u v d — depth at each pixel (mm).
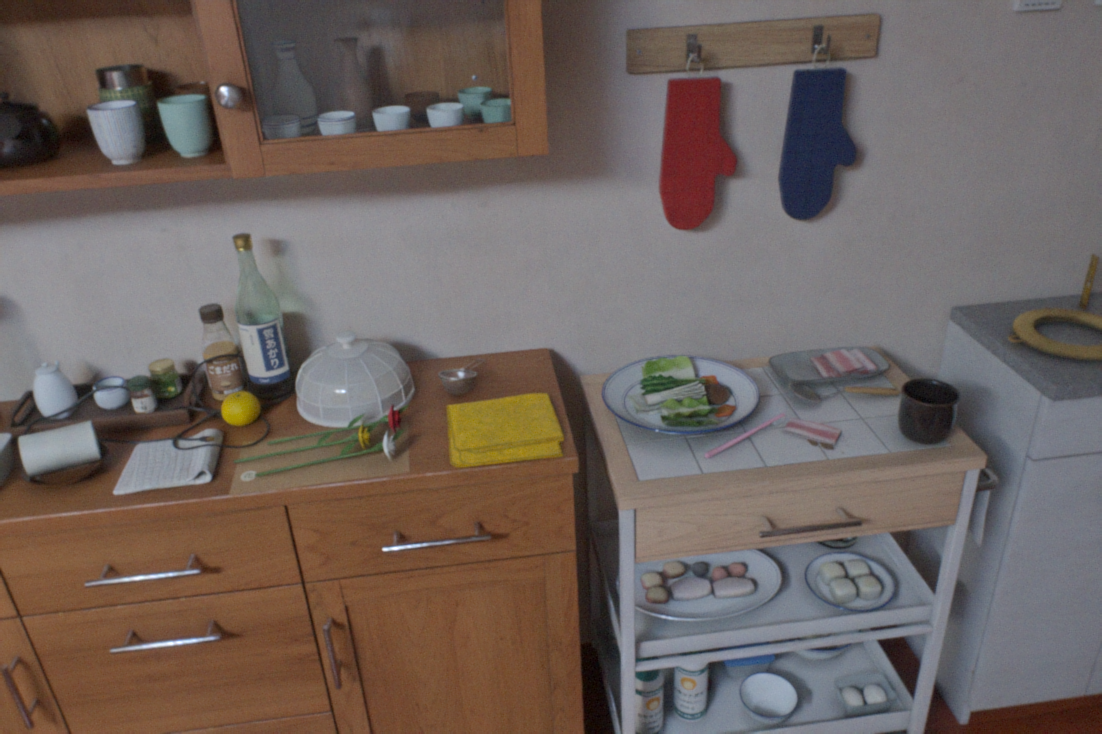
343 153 1256
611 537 1897
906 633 1632
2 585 1374
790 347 1831
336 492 1365
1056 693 1908
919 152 1671
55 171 1270
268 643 1494
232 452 1450
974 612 1843
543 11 1472
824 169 1600
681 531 1450
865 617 1625
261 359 1557
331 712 1586
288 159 1250
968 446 1476
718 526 1455
